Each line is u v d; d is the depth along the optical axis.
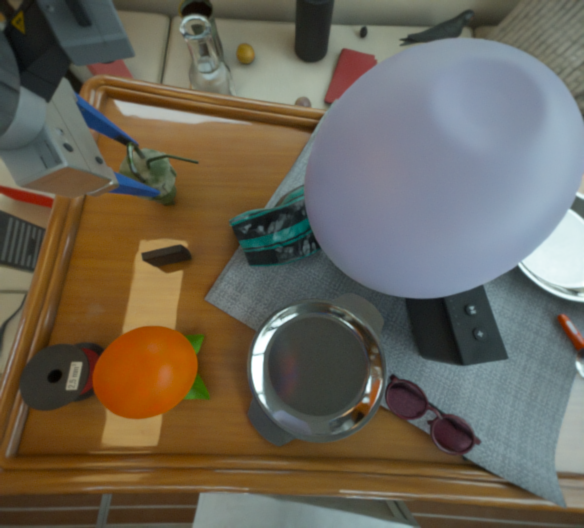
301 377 0.354
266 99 0.778
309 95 0.784
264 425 0.340
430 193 0.140
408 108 0.145
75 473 0.322
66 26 0.153
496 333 0.288
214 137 0.451
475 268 0.159
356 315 0.341
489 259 0.155
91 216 0.413
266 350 0.363
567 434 0.353
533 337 0.379
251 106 0.451
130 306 0.382
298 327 0.362
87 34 0.155
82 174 0.209
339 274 0.396
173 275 0.393
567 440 0.351
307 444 0.344
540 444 0.345
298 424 0.342
